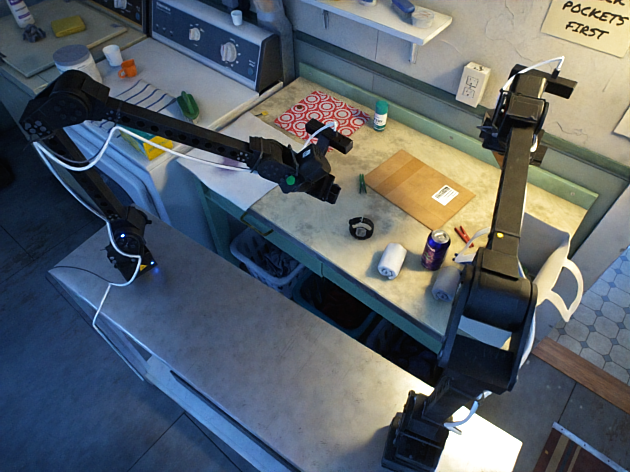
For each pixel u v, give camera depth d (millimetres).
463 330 1081
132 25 2013
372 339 1617
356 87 1632
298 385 1011
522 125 726
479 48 1249
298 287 1758
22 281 2242
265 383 1015
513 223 592
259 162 949
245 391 1004
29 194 2624
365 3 1282
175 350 1067
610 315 2088
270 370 1034
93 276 1203
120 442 1762
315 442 935
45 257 2334
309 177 995
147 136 1423
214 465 1707
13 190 2646
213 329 1101
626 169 1186
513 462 908
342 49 1573
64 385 1908
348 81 1656
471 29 1230
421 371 1677
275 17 1584
